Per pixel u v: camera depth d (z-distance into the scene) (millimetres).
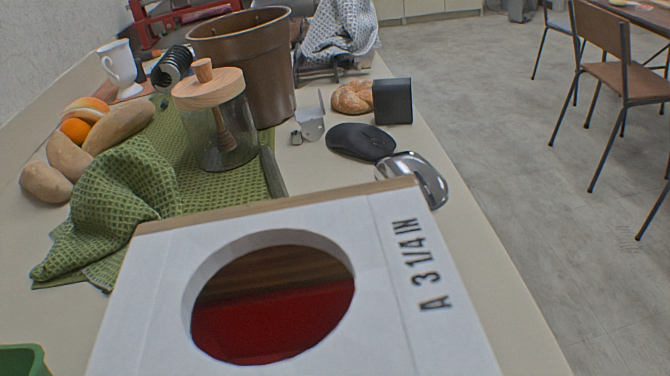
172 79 839
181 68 863
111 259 423
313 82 759
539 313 298
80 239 446
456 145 2179
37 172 539
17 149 693
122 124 663
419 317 160
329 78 764
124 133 672
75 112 684
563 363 259
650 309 1165
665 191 1273
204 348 260
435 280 174
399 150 522
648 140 1941
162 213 447
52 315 373
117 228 422
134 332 174
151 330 174
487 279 336
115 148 439
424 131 551
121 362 161
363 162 512
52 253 450
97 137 638
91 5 1076
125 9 1322
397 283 176
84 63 988
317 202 232
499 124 2294
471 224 393
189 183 533
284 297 260
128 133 687
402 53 3512
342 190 237
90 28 1065
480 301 319
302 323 283
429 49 3515
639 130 2033
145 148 491
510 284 327
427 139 534
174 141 648
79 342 341
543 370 259
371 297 172
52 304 386
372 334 157
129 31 1303
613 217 1546
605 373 1040
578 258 1418
